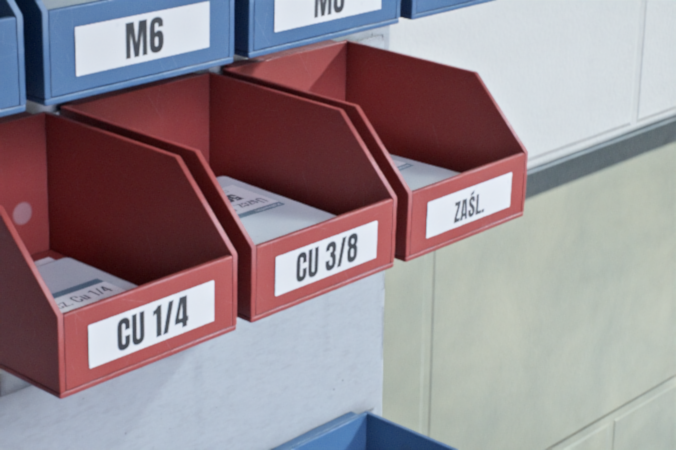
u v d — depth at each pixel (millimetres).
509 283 1184
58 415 864
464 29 1072
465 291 1144
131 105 834
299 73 925
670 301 1377
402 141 938
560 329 1253
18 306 672
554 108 1175
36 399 850
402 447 1034
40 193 804
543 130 1171
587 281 1267
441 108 912
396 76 929
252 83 867
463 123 904
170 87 852
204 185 744
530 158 1166
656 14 1250
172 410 930
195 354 933
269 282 748
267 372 985
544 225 1201
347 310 1030
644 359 1367
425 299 1110
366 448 1057
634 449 1391
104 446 896
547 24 1143
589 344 1292
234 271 727
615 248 1287
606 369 1322
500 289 1177
